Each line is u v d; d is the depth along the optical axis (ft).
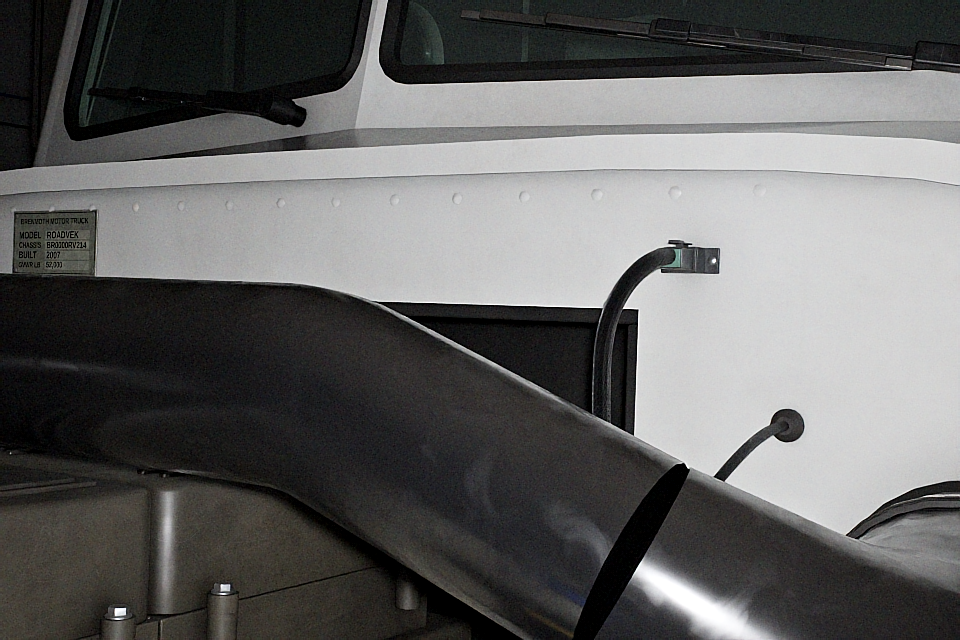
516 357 4.752
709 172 3.239
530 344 4.718
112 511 2.922
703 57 4.017
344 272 3.919
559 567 2.038
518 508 2.076
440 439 2.153
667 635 1.975
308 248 4.003
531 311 3.550
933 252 2.924
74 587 2.839
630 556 2.159
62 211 4.677
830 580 1.989
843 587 1.983
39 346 2.651
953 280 2.898
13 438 2.833
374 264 3.852
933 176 2.875
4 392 2.723
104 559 2.907
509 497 2.086
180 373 2.403
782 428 3.041
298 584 3.476
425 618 3.982
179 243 4.333
